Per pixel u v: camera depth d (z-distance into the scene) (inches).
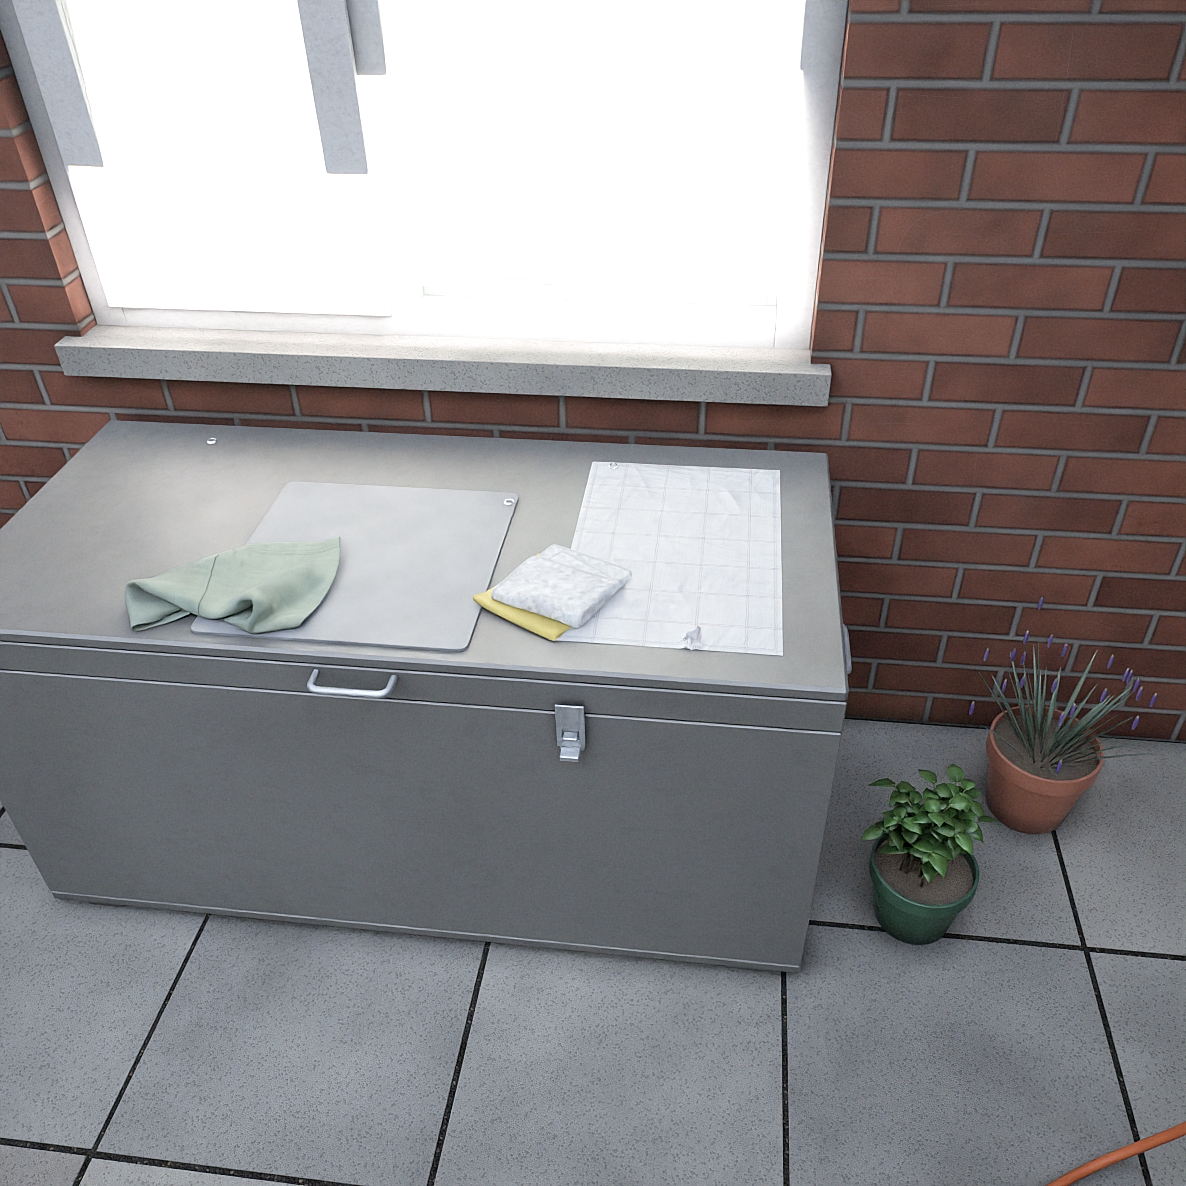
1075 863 69.19
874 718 79.98
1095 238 56.69
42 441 73.90
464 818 57.54
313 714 53.96
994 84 52.80
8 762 59.62
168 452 66.88
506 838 58.15
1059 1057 58.89
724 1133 55.97
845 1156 54.94
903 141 54.94
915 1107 56.86
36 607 54.56
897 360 62.31
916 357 62.05
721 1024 60.83
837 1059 59.06
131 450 67.18
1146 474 64.78
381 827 58.95
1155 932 65.01
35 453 74.62
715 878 57.98
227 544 58.70
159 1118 57.22
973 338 60.91
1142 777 74.89
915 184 56.17
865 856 69.98
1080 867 68.93
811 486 62.18
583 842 57.51
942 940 64.88
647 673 49.62
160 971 64.29
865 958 64.01
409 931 64.92
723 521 59.43
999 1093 57.37
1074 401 62.48
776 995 62.19
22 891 69.14
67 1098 58.19
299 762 56.41
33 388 71.27
